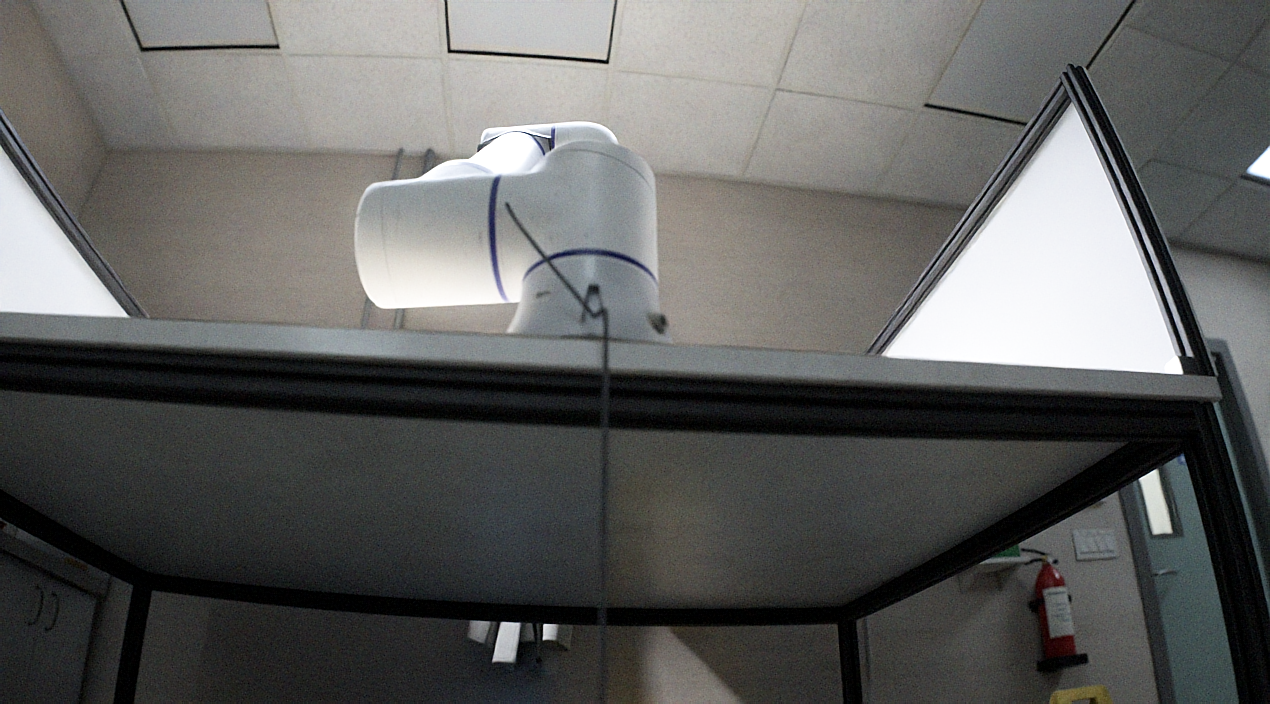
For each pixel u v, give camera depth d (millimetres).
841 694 2236
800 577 1527
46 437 892
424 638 2172
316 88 2676
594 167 858
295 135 2889
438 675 2126
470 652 2171
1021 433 761
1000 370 754
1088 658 2365
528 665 2072
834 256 3058
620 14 2436
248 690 2017
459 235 842
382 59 2573
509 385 703
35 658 1683
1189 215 3233
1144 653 2390
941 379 741
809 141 2958
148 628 2047
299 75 2613
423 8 2385
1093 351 1041
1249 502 2865
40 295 1307
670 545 1274
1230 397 3053
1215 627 2562
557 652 2151
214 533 1294
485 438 856
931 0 2324
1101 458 944
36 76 2286
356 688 2072
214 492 1069
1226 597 692
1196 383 781
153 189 2813
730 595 1683
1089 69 2523
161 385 657
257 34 2441
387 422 819
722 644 2275
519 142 1306
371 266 857
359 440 867
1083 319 1068
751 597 1711
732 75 2666
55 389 666
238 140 2892
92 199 2755
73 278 1423
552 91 2739
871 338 2889
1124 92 2597
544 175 867
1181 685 2433
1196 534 2759
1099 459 947
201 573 1649
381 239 848
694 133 2935
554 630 2063
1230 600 688
